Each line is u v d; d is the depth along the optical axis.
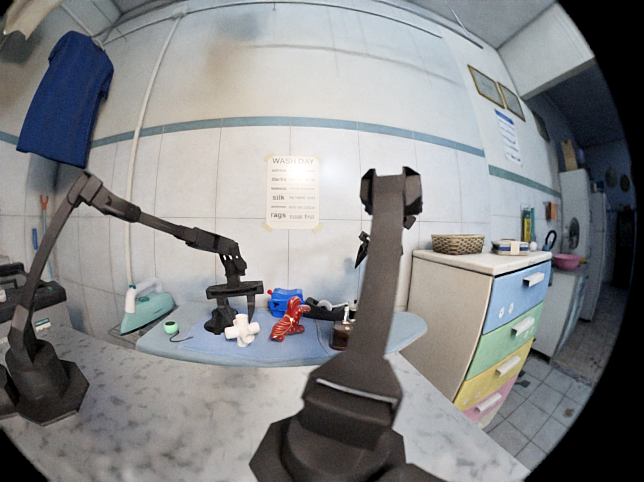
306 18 0.826
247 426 0.213
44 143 0.426
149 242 0.798
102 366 0.257
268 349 0.476
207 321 0.601
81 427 0.092
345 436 0.130
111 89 0.805
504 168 0.843
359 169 0.814
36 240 0.622
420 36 0.839
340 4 0.832
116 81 0.806
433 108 0.832
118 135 0.798
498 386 0.360
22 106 0.364
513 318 0.361
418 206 0.275
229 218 0.804
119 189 0.797
